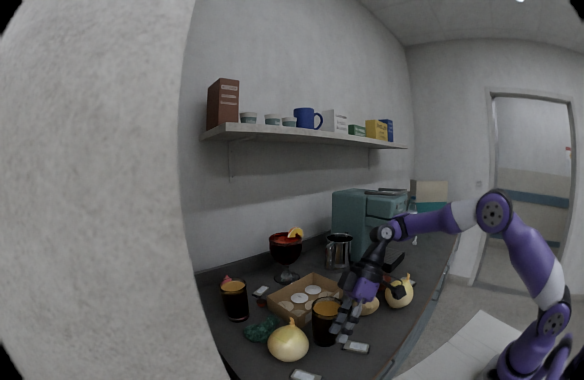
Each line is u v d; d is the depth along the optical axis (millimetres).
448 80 1590
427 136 1914
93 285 122
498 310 1052
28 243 64
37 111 65
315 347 401
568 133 909
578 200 509
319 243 1026
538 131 1460
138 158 156
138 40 128
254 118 619
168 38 150
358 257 799
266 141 820
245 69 712
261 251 855
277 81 817
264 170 828
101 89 117
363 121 1277
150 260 169
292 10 808
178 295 189
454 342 298
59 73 74
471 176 1590
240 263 740
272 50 777
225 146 708
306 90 930
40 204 81
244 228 793
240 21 652
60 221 100
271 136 638
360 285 330
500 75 1106
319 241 1024
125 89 135
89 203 124
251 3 660
